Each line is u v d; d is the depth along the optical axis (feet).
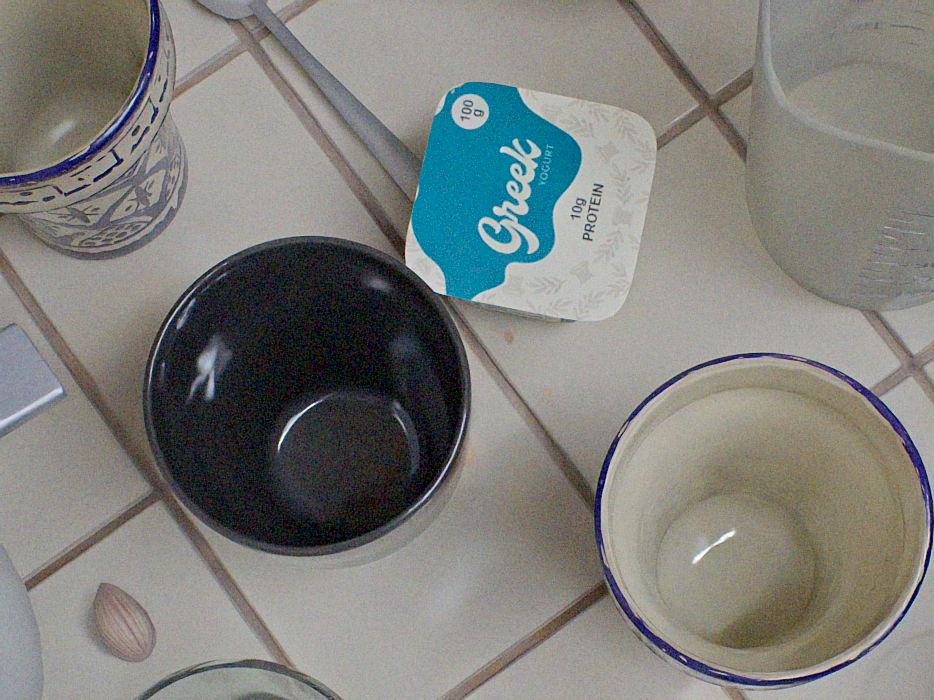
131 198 1.996
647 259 2.143
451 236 1.971
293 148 2.173
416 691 2.071
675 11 2.191
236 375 1.997
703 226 2.148
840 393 1.733
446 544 2.096
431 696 2.070
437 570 2.092
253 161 2.171
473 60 2.186
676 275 2.140
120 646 2.052
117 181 1.913
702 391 1.759
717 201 2.153
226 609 2.089
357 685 2.073
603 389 2.120
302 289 1.914
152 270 2.153
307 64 2.162
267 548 1.766
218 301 1.856
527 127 1.994
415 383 2.048
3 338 1.684
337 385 2.097
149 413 1.787
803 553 2.048
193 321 1.843
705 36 2.185
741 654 1.803
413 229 1.972
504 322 2.135
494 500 2.103
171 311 1.803
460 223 1.974
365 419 2.096
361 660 2.077
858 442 1.795
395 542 1.855
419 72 2.185
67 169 1.768
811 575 2.037
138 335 2.141
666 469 1.847
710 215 2.150
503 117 1.995
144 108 1.804
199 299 1.823
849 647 1.691
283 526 2.038
